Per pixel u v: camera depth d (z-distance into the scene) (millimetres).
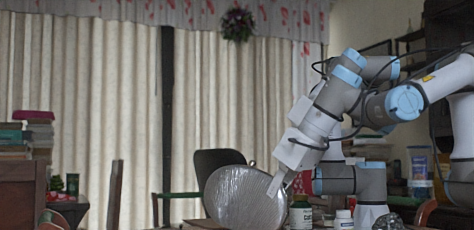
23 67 3176
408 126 3156
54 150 3111
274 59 3796
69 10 3153
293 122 1067
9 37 3102
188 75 3522
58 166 3119
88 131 3254
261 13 3704
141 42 3397
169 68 3615
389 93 811
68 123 3259
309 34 3862
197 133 3606
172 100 3603
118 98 3343
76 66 3262
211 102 3668
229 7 3381
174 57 3542
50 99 3204
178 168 3501
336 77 912
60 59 3177
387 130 923
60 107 3156
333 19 4068
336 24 4021
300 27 3840
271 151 3724
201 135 3550
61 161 3185
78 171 3160
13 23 3181
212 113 3662
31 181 2026
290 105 3838
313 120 925
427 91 822
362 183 1345
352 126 3722
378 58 1169
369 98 911
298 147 894
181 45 3600
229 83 3727
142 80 3375
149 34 3504
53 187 2491
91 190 3274
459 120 939
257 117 3706
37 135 2663
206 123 3530
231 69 3751
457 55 922
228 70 3661
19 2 3071
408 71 3120
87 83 3239
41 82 3207
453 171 948
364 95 900
